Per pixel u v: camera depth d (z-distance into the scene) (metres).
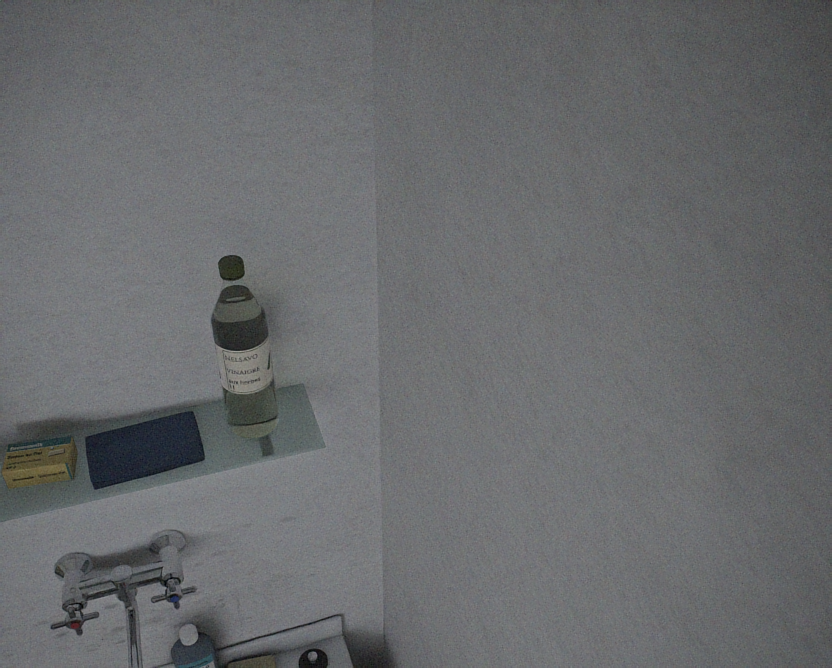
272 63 0.988
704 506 0.512
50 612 1.396
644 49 0.482
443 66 0.798
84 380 1.155
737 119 0.418
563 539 0.735
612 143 0.535
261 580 1.530
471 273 0.832
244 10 0.942
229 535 1.432
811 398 0.405
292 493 1.424
